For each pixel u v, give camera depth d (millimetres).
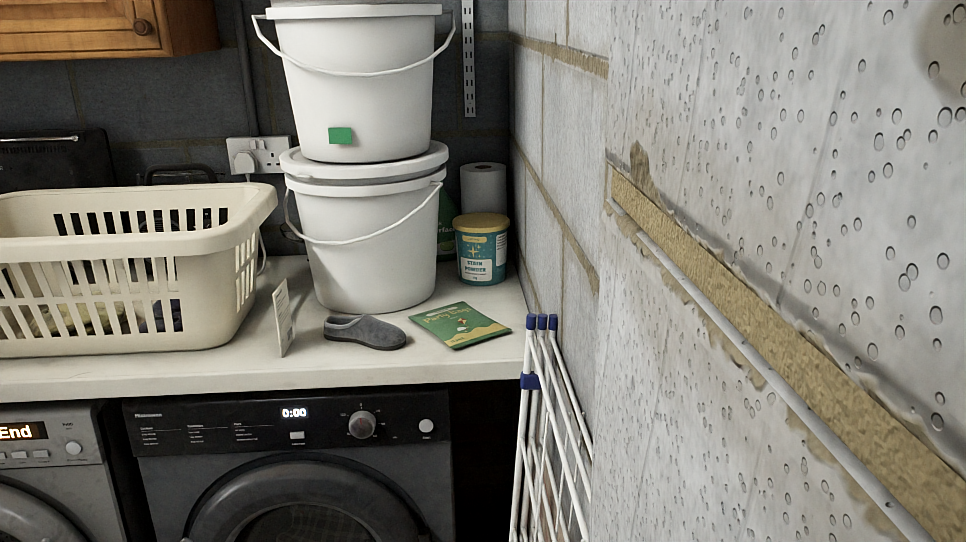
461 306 1406
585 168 781
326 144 1286
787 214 107
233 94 1622
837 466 97
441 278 1587
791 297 107
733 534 134
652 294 181
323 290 1421
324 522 1575
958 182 71
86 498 1289
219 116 1638
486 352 1236
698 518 153
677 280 163
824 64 95
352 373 1201
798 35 102
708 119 138
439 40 1601
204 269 1189
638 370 198
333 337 1291
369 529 1328
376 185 1277
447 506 1359
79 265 1169
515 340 1278
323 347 1272
